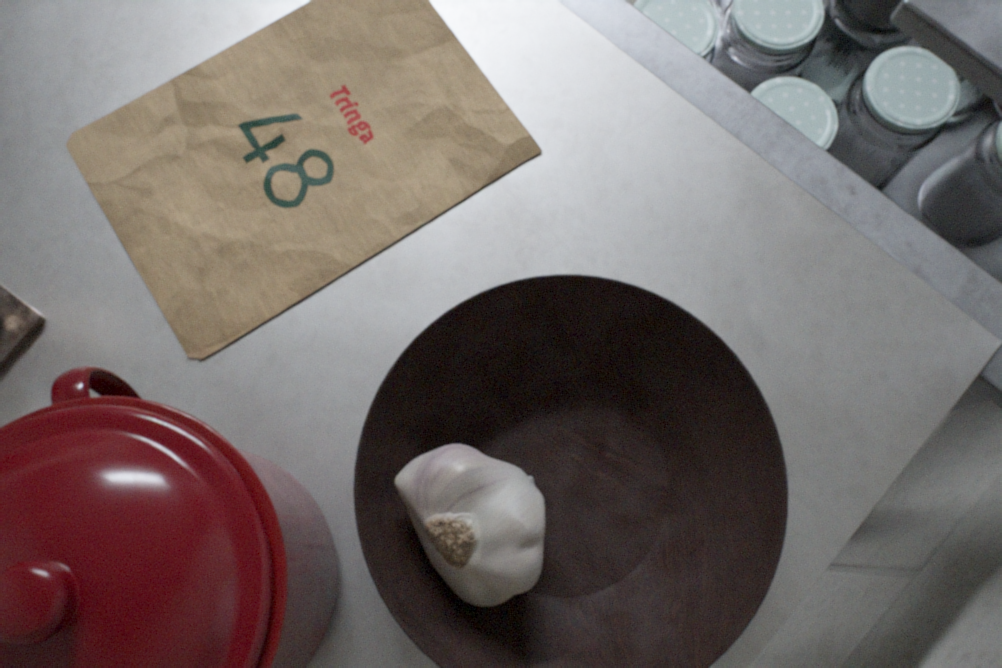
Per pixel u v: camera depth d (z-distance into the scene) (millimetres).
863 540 677
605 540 372
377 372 395
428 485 320
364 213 414
